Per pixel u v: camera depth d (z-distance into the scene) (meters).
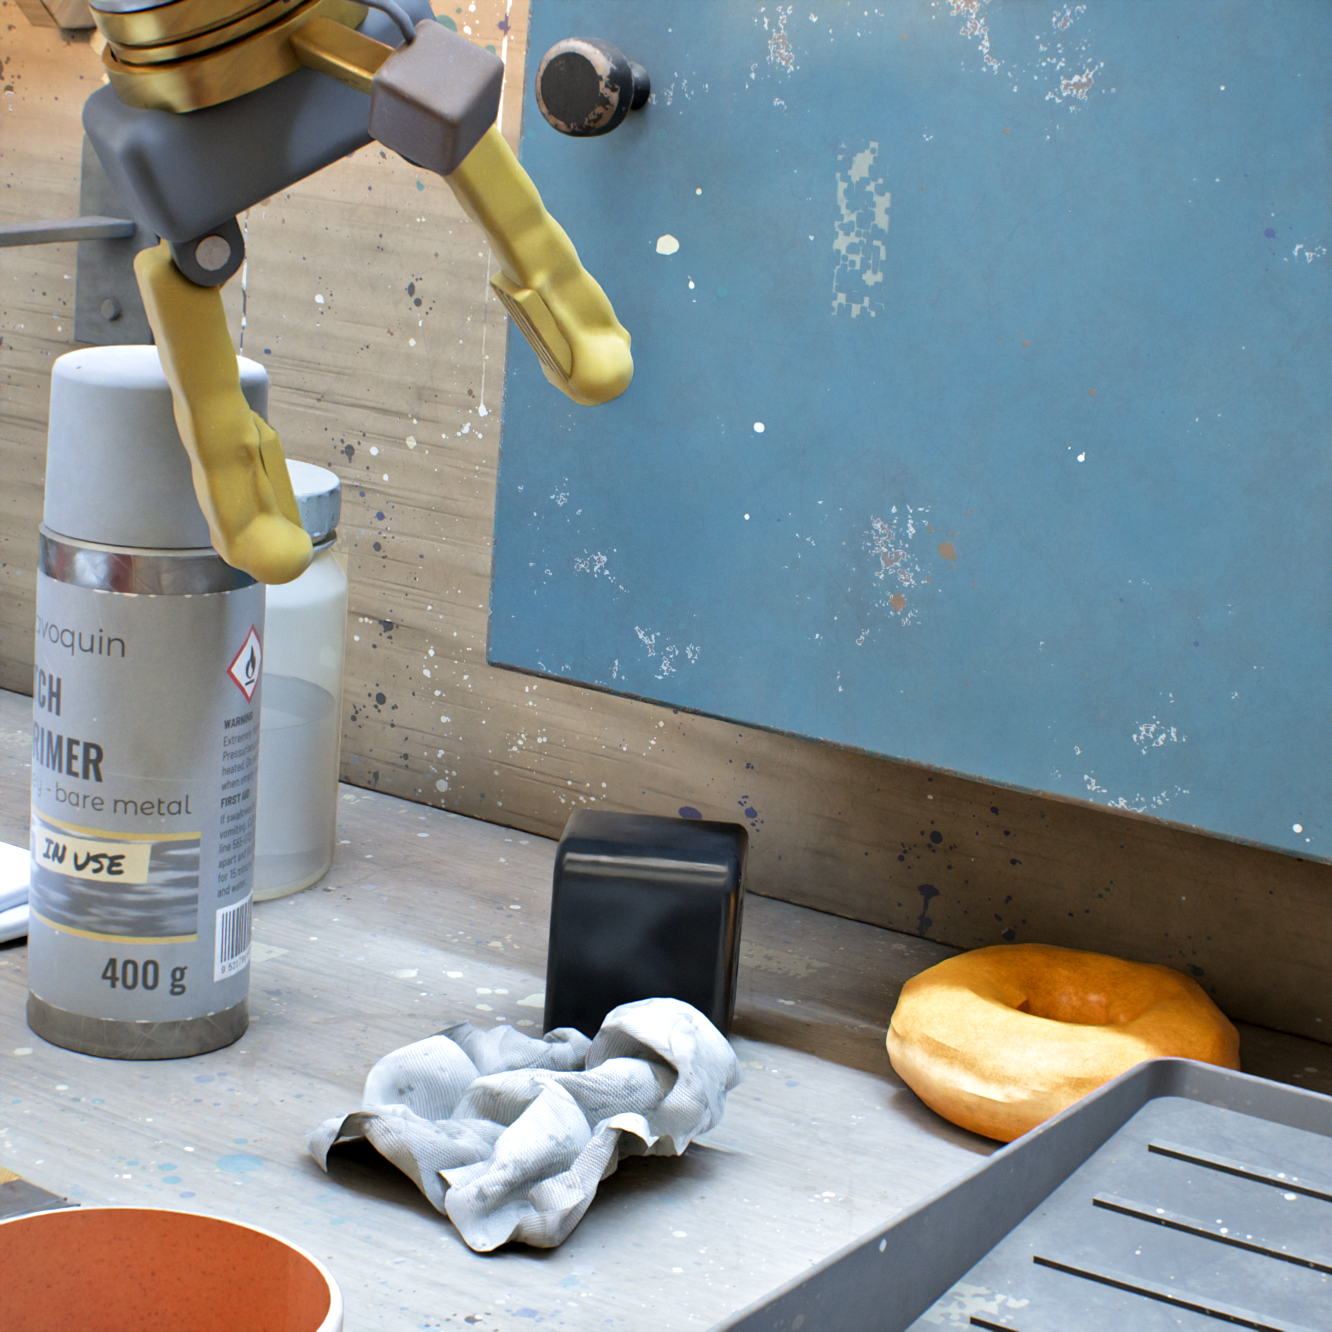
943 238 0.863
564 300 0.855
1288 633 0.826
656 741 1.115
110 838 0.891
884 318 0.877
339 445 1.171
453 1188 0.807
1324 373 0.809
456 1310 0.765
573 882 0.921
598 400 0.863
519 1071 0.849
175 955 0.902
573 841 0.926
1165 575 0.843
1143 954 1.024
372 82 0.731
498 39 1.104
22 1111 0.863
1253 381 0.820
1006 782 0.879
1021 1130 0.881
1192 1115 0.836
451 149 0.735
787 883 1.094
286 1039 0.934
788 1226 0.830
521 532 0.955
